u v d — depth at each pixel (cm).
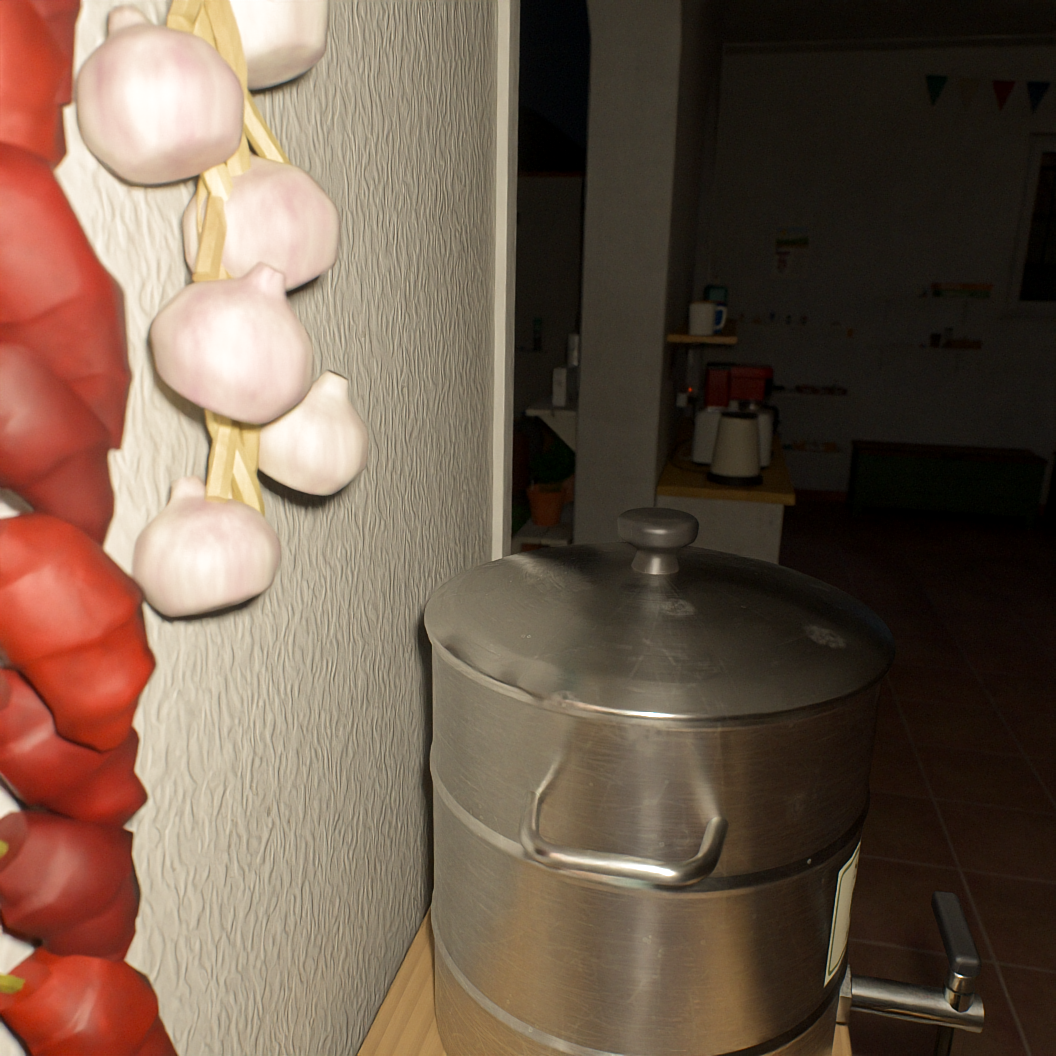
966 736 320.9
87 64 25.8
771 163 612.1
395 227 53.6
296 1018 48.6
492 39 70.3
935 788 287.4
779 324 622.8
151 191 31.3
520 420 674.2
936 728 326.3
